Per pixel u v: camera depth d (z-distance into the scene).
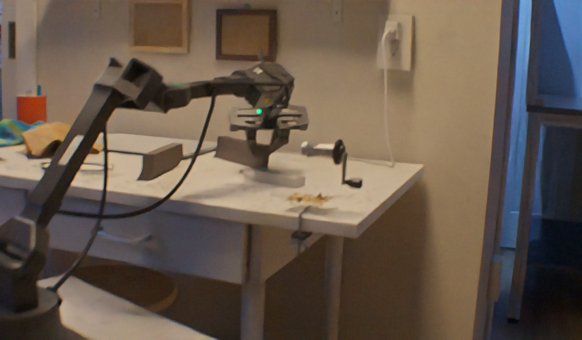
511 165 3.325
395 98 1.476
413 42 1.444
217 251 1.054
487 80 1.398
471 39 1.398
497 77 1.415
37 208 0.828
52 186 0.836
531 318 2.492
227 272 1.053
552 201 3.295
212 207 1.032
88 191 1.116
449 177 1.457
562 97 2.866
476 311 1.522
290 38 1.545
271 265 1.096
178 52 1.640
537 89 3.061
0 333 0.763
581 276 2.986
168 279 1.515
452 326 1.501
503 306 2.613
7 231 0.825
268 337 1.679
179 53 1.656
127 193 1.087
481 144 1.422
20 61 1.827
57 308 0.833
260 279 1.057
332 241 1.493
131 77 0.902
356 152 1.527
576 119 2.260
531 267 3.108
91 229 1.108
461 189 1.451
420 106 1.459
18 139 1.556
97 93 0.898
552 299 2.693
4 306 0.797
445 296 1.497
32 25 1.795
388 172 1.350
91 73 1.762
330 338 1.531
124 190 1.100
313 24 1.520
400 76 1.465
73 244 1.161
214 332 1.735
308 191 1.148
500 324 2.434
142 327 0.961
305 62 1.540
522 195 2.367
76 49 1.769
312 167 1.375
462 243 1.467
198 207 1.041
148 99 0.899
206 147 1.533
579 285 2.865
